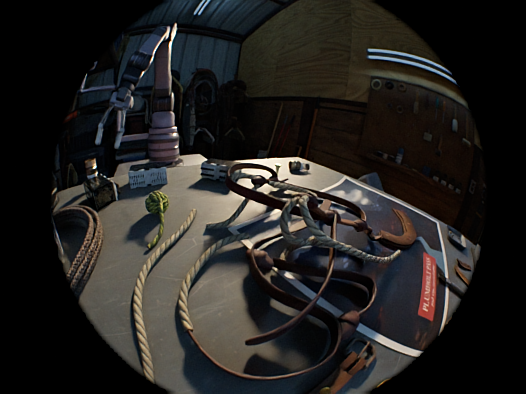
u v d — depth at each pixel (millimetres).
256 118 2759
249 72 2673
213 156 2820
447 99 700
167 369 67
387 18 745
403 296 151
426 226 325
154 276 150
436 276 171
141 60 234
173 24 319
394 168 1321
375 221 324
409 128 1102
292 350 107
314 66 1705
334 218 219
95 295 93
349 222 240
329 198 383
